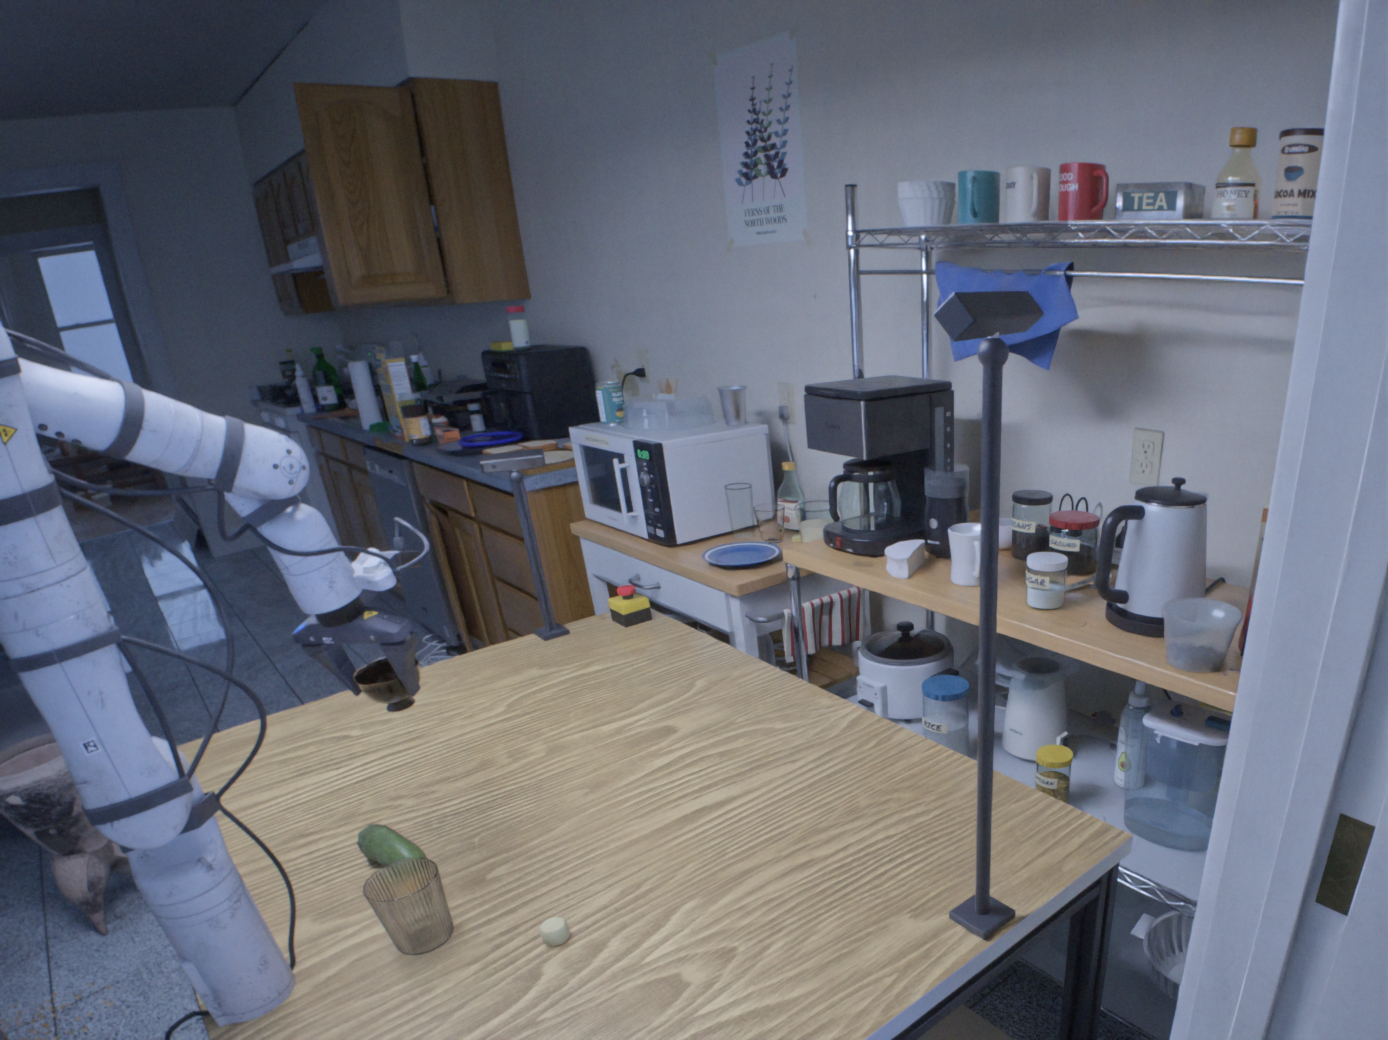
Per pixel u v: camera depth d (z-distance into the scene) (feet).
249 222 14.725
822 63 6.077
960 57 5.336
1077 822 4.059
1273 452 5.070
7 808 5.774
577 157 8.628
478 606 10.231
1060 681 5.788
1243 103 4.361
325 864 3.681
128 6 7.983
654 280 8.535
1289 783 2.235
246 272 15.028
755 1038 2.901
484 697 5.172
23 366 2.012
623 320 9.199
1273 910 2.378
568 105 8.386
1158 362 5.331
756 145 6.850
